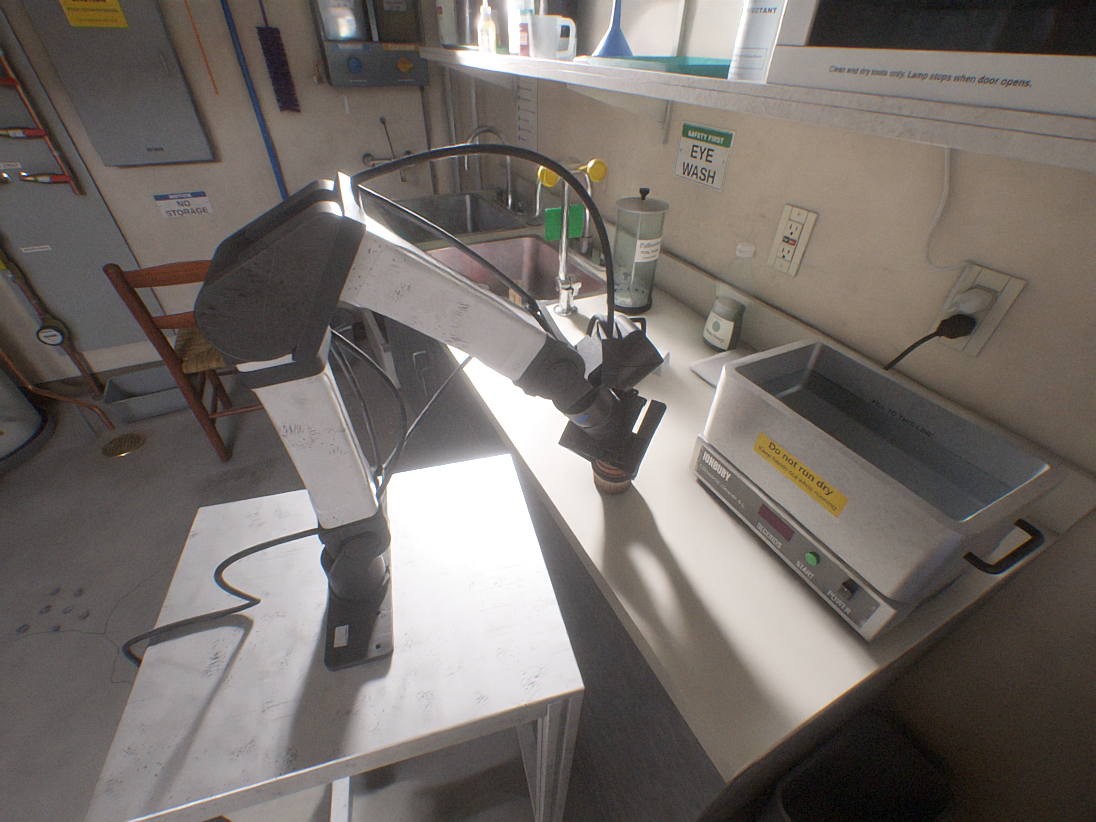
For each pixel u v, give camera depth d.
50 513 1.756
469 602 0.568
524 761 1.070
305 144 2.158
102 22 1.624
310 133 2.144
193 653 0.516
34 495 1.821
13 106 1.701
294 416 0.391
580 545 0.618
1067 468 0.614
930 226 0.677
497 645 0.529
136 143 1.829
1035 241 0.596
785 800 1.074
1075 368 0.596
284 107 2.009
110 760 0.439
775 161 0.876
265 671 0.503
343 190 0.335
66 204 1.905
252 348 0.326
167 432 2.117
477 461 0.755
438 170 2.473
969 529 0.406
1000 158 0.604
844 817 1.099
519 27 1.075
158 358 2.381
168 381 2.332
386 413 2.252
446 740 0.488
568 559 0.754
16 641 1.391
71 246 1.983
